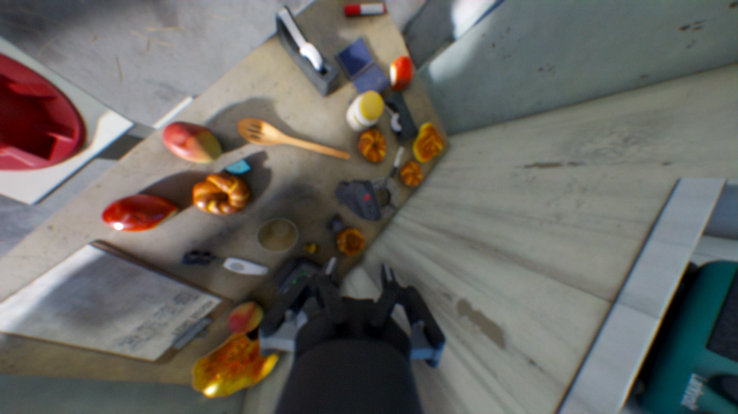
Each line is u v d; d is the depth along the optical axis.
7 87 0.245
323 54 0.423
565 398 0.187
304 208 0.492
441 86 0.635
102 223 0.321
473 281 0.327
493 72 0.498
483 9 0.764
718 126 0.246
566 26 0.356
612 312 0.201
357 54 0.449
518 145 0.476
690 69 0.306
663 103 0.310
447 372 0.267
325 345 0.077
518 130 0.515
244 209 0.423
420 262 0.438
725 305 0.179
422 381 0.280
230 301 0.455
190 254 0.375
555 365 0.206
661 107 0.308
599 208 0.274
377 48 0.481
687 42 0.290
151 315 0.384
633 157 0.288
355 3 0.429
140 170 0.328
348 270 0.619
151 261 0.366
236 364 0.495
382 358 0.073
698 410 0.158
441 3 0.892
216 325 0.456
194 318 0.425
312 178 0.482
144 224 0.315
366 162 0.550
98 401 0.371
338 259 0.588
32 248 0.292
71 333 0.333
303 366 0.073
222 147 0.376
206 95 0.345
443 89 0.639
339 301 0.125
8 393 0.317
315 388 0.061
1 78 0.245
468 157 0.593
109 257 0.333
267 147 0.415
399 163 0.612
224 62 0.840
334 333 0.105
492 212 0.395
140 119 0.760
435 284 0.373
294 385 0.067
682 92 0.302
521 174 0.410
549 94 0.456
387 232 0.623
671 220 0.216
